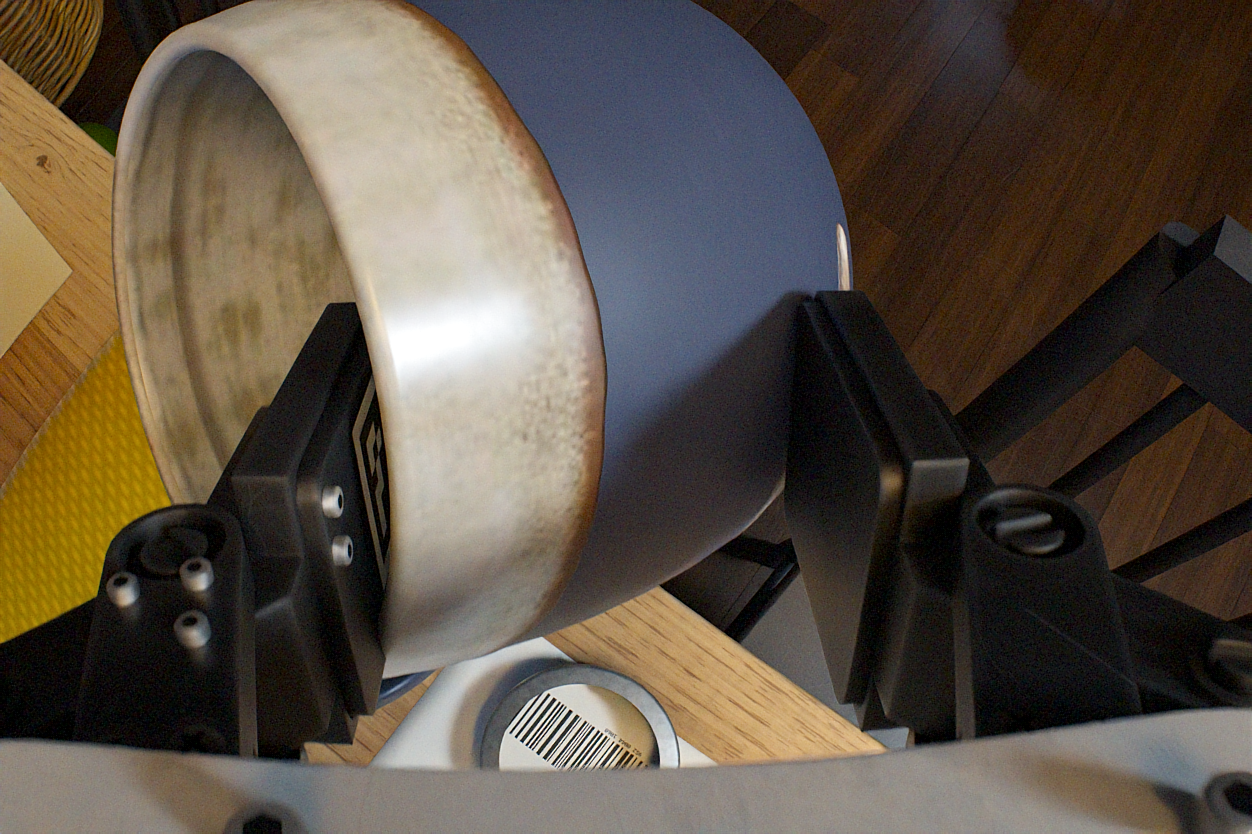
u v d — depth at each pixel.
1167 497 1.127
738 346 0.108
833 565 0.098
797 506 0.116
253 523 0.079
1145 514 1.121
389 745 0.350
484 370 0.089
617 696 0.356
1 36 1.098
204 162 0.141
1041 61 1.303
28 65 1.176
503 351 0.090
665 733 0.336
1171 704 0.062
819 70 1.290
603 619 0.364
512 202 0.091
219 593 0.068
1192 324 0.303
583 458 0.098
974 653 0.061
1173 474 1.135
